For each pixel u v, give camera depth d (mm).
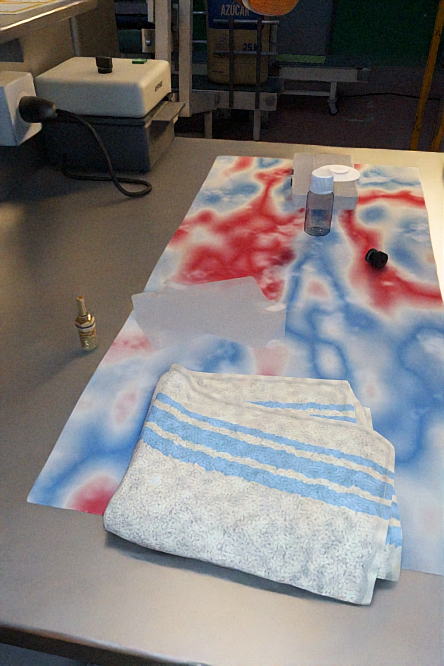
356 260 705
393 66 5128
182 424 441
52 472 446
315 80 3816
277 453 418
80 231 777
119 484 436
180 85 2436
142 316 613
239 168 955
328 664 332
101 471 446
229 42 3094
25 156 906
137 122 881
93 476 442
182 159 993
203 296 642
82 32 1251
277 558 366
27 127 816
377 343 572
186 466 410
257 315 612
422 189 878
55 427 485
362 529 367
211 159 992
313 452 419
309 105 4162
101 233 772
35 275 686
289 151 1021
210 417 449
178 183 908
